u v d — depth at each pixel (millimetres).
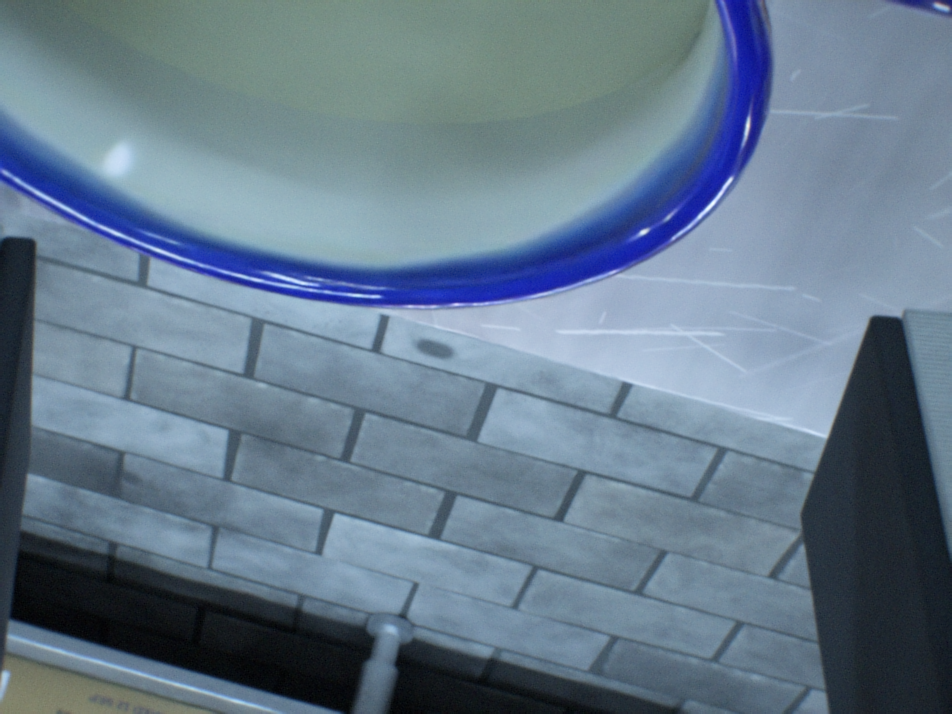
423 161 221
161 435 2308
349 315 2048
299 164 222
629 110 208
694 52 196
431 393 2132
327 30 237
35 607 2739
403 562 2426
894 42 312
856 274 359
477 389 2110
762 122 186
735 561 2276
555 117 219
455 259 216
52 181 216
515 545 2347
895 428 138
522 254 213
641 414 2085
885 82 320
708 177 193
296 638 2650
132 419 2292
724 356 386
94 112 218
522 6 238
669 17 221
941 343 143
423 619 2535
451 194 218
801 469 2112
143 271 2064
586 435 2135
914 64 315
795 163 339
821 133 332
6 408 129
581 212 209
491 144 220
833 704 145
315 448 2265
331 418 2208
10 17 214
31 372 145
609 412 2097
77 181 218
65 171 217
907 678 131
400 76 232
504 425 2149
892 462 138
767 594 2321
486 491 2264
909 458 137
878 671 137
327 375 2144
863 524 142
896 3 188
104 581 2637
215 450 2311
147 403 2259
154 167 220
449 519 2331
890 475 138
